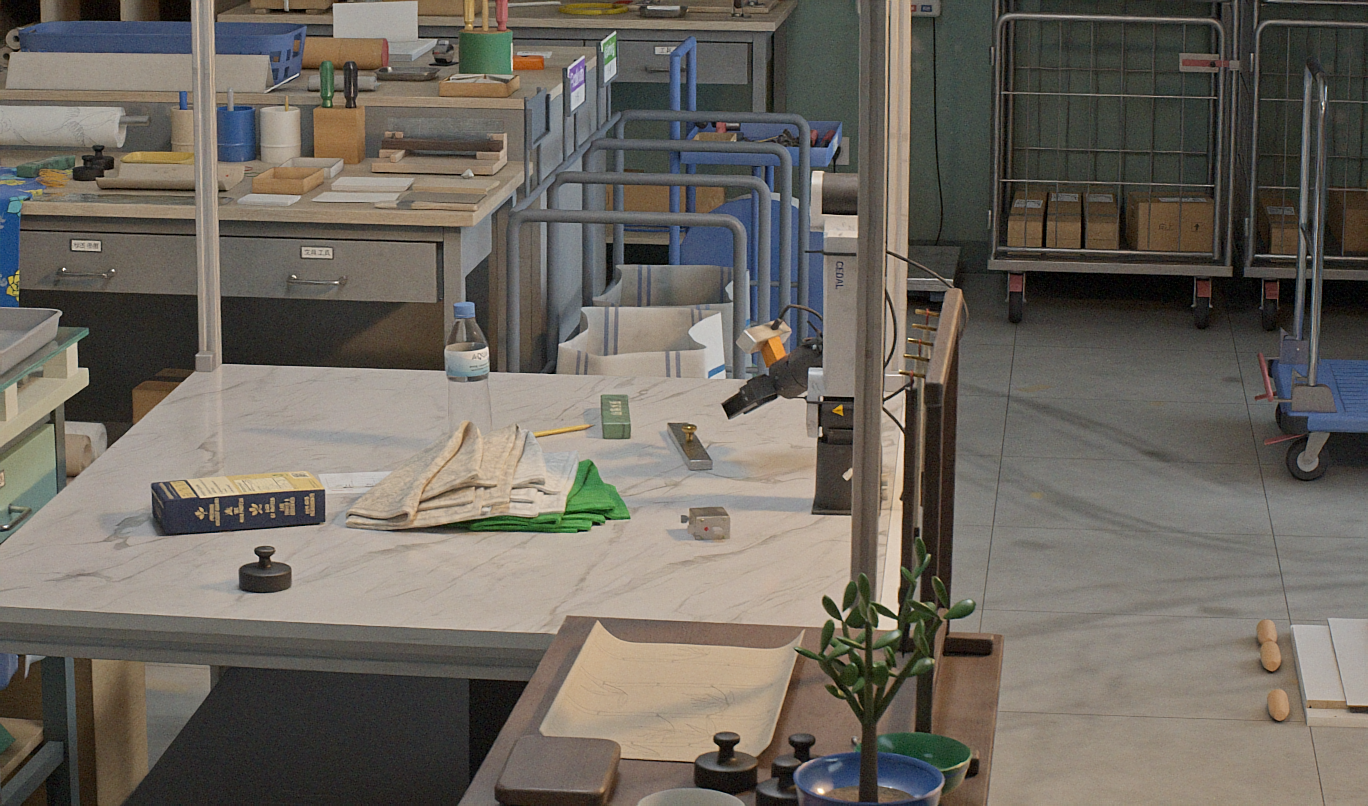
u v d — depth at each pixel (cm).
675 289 657.9
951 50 904.2
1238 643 559.0
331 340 660.1
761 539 385.3
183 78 660.2
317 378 478.1
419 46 719.0
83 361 674.2
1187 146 892.5
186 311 666.6
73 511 403.5
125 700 493.1
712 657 320.9
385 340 657.3
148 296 668.0
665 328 616.6
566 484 399.2
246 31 688.9
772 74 918.1
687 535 387.8
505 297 636.0
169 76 661.1
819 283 716.3
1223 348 806.1
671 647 324.5
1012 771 497.3
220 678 482.3
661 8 867.2
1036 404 749.2
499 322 637.2
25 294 674.6
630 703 307.1
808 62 914.9
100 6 955.4
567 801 275.3
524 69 687.8
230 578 372.6
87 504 406.9
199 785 434.7
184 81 660.0
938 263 875.6
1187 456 695.6
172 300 666.9
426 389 469.7
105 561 380.4
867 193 333.3
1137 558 616.1
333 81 637.4
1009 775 495.6
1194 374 777.0
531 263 646.9
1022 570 610.5
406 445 435.9
